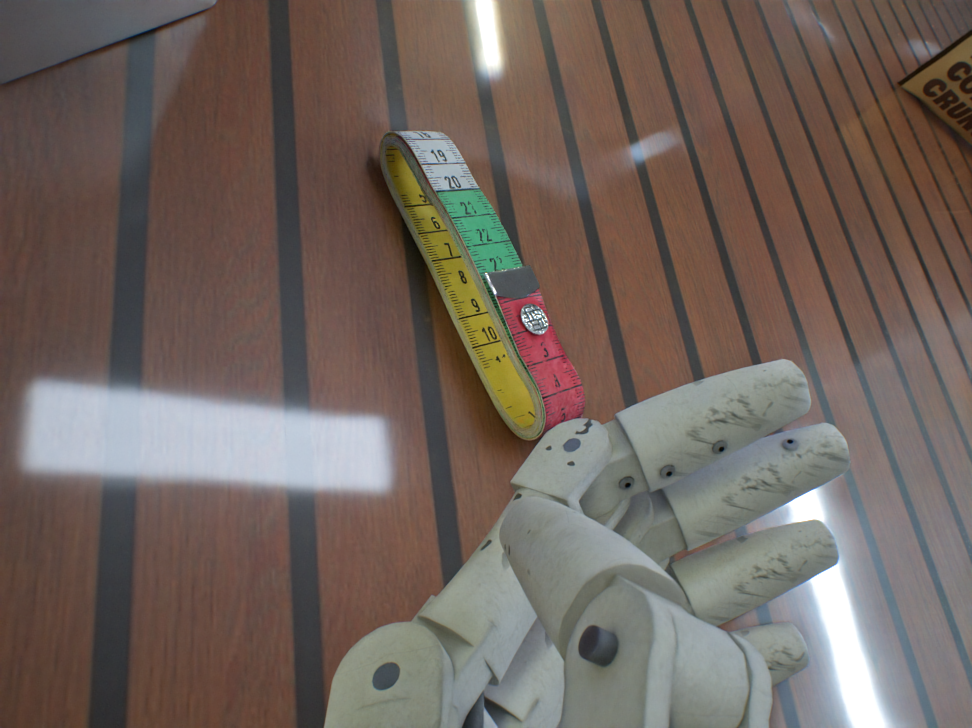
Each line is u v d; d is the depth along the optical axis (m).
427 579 0.211
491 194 0.293
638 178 0.356
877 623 0.317
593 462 0.127
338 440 0.213
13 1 0.178
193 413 0.194
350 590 0.197
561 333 0.283
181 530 0.180
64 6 0.193
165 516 0.180
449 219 0.247
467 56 0.321
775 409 0.130
